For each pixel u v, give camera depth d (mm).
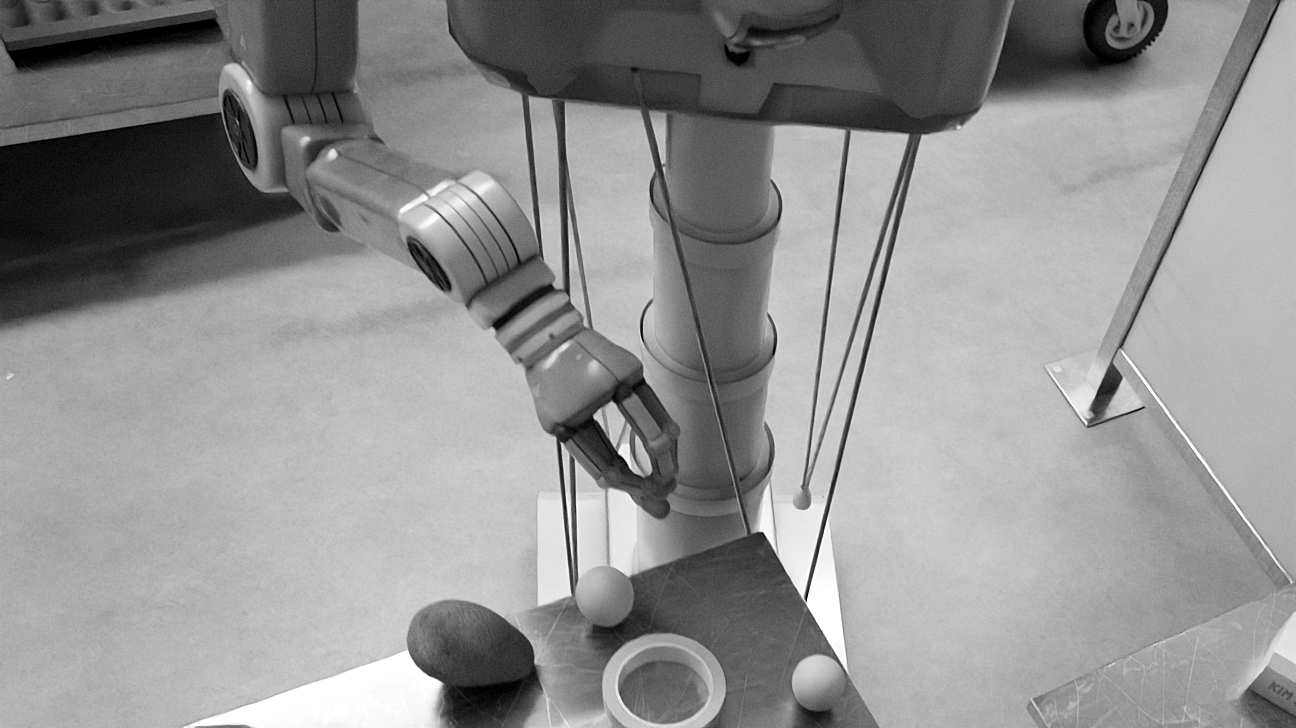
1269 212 1909
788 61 992
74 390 1944
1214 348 2126
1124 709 1184
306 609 1876
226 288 2091
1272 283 1959
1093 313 2551
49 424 1910
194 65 2004
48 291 2010
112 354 1987
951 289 2486
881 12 967
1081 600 2223
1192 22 3083
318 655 1849
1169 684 1209
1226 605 2296
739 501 1400
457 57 2448
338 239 2189
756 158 1138
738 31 893
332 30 945
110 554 1842
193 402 1984
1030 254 2584
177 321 2041
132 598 1821
